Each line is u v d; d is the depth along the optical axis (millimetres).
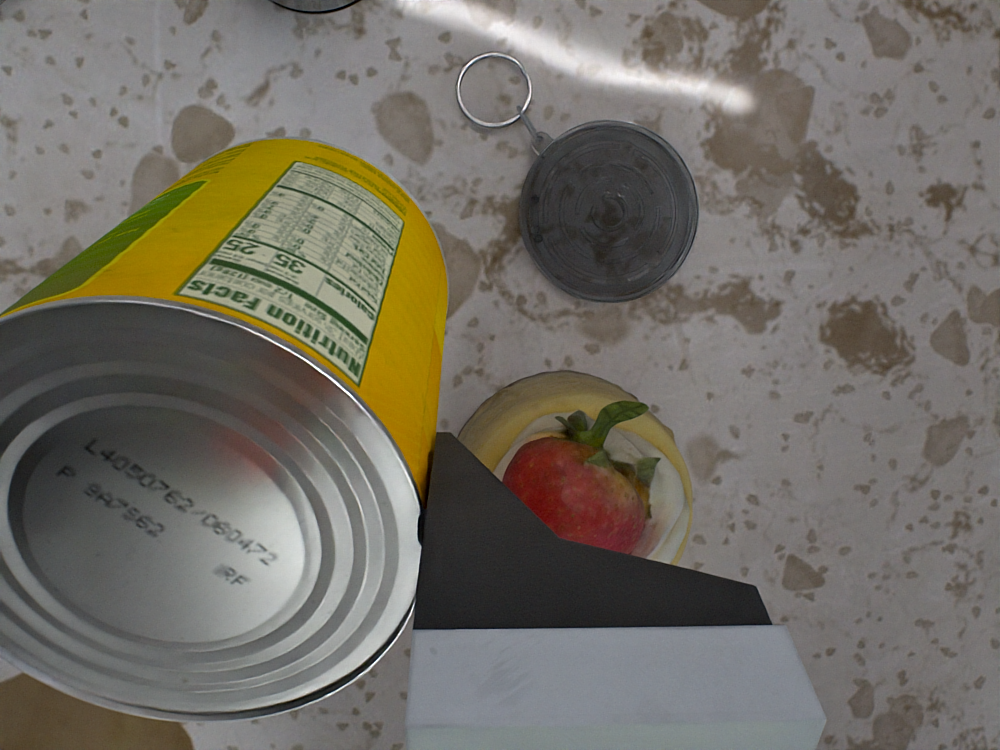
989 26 276
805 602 291
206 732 278
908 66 275
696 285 277
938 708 300
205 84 258
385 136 264
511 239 270
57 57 253
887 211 280
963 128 279
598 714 70
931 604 295
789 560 289
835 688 295
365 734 283
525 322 273
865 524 290
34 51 253
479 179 268
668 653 76
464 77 264
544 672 74
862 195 278
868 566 292
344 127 262
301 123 261
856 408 286
